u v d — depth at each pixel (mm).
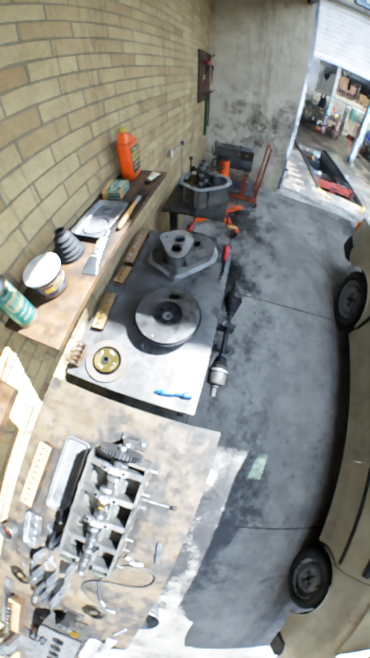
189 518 513
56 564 379
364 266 1369
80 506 436
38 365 694
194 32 798
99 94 506
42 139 415
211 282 1044
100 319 935
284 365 1620
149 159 1102
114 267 1122
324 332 1738
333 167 3842
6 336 525
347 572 333
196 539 1004
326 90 4580
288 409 1448
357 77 3741
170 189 1658
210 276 1061
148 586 355
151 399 794
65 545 361
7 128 300
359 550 398
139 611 278
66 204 627
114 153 766
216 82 1678
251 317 1838
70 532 371
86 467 477
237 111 1969
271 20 688
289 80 1346
